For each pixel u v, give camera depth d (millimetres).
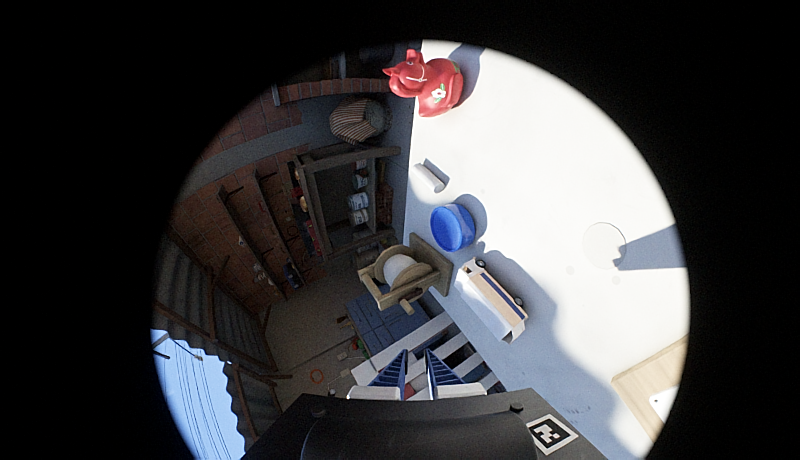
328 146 1227
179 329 690
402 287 357
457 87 126
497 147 163
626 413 138
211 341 962
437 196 298
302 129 994
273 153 1009
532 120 112
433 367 141
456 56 106
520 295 254
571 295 181
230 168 842
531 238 197
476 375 1688
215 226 1087
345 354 2217
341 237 2332
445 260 361
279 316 2349
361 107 903
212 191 857
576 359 201
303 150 1165
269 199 1326
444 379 123
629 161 67
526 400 72
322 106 913
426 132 228
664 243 71
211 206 933
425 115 168
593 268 144
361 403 77
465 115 162
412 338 530
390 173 1589
